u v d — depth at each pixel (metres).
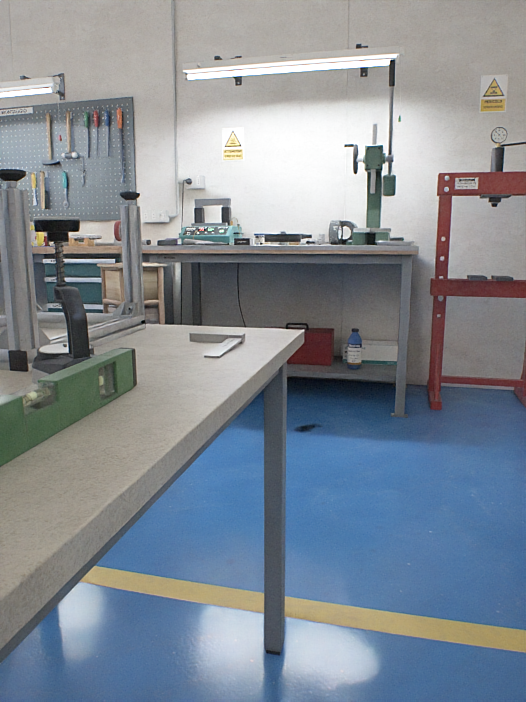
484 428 2.746
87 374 0.568
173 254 3.071
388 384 3.611
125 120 3.720
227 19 3.442
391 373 3.145
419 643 1.262
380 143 3.367
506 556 1.615
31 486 0.404
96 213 3.905
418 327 3.526
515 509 1.904
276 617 1.205
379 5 3.214
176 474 0.597
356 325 3.622
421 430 2.723
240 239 3.043
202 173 3.676
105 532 0.376
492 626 1.314
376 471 2.237
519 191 2.918
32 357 0.790
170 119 3.658
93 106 3.756
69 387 0.535
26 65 3.834
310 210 3.550
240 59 3.061
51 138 3.878
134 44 3.618
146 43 3.597
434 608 1.386
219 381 0.713
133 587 1.477
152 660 1.212
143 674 1.171
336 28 3.298
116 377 0.633
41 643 1.260
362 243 2.930
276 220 3.617
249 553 1.645
